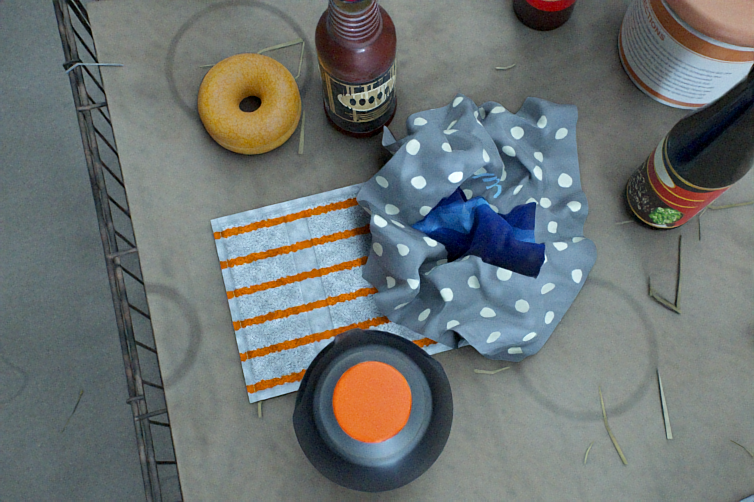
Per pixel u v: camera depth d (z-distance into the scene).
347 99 0.679
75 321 1.514
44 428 1.464
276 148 0.759
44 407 1.473
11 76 1.641
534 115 0.740
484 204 0.693
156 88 0.774
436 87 0.776
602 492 0.680
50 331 1.509
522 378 0.704
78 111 0.781
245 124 0.721
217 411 0.695
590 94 0.774
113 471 1.445
